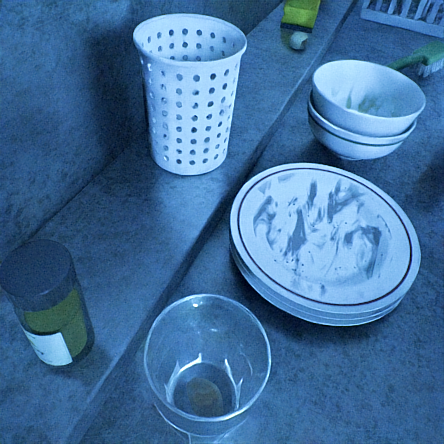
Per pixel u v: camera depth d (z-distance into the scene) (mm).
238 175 462
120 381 317
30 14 293
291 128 587
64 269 237
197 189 438
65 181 396
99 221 395
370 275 370
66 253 245
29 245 248
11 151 320
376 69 551
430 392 329
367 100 565
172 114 394
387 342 357
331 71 549
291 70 655
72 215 398
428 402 323
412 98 517
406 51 815
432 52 713
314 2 774
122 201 416
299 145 558
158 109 399
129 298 337
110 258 365
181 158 433
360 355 347
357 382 330
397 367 342
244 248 375
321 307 337
